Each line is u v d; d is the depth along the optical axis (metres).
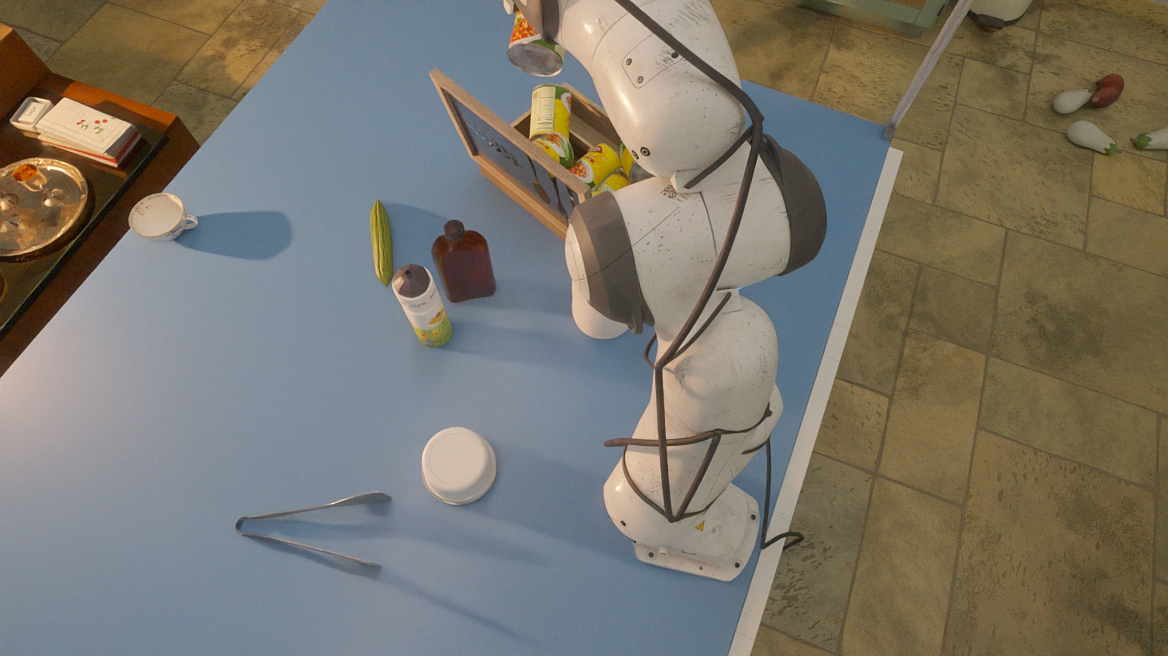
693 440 0.631
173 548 1.092
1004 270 2.156
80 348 1.239
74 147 1.661
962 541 1.801
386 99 1.497
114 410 1.189
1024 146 2.369
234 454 1.158
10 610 1.051
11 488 1.130
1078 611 1.730
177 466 1.148
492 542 1.100
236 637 1.038
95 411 1.188
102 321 1.262
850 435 1.922
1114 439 1.923
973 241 2.201
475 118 1.150
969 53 2.557
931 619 1.719
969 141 2.377
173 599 1.060
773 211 0.547
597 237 0.542
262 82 1.516
